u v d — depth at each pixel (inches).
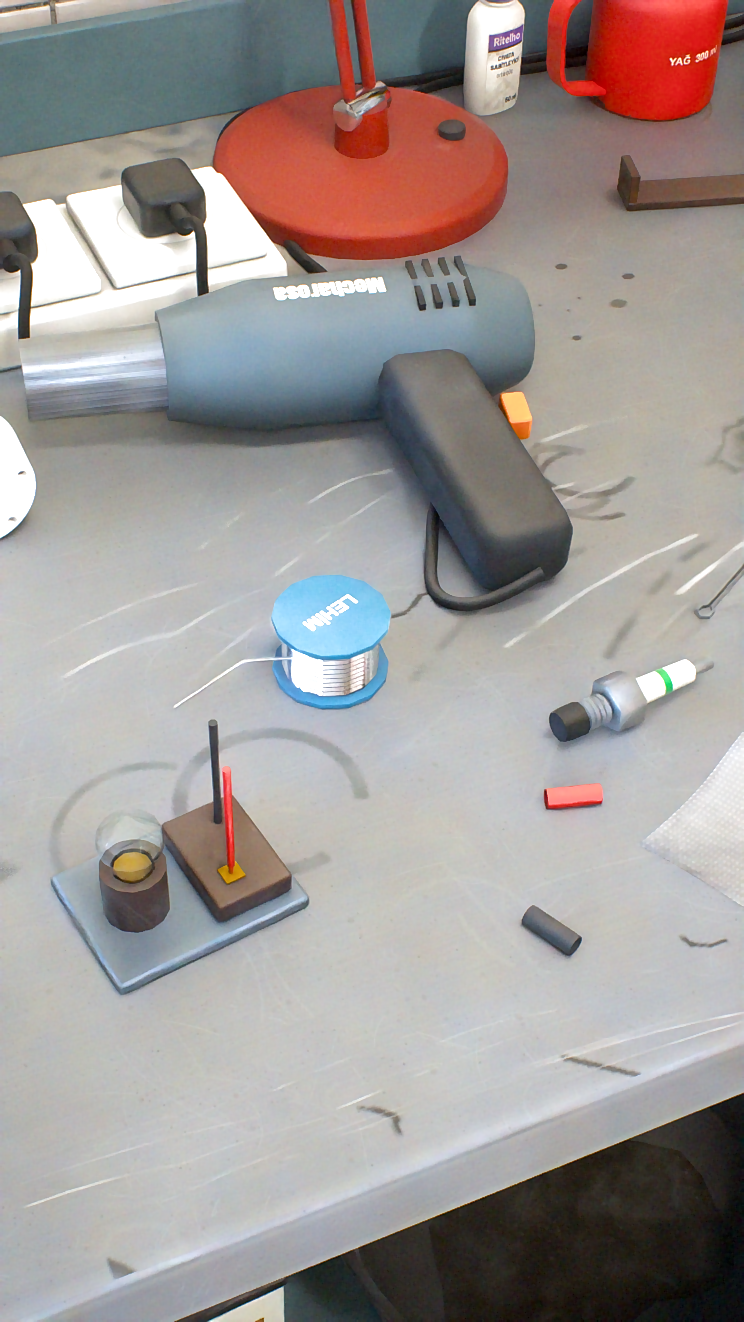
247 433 35.44
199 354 33.52
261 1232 23.85
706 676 31.09
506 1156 25.28
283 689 30.54
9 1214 23.88
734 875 28.05
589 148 43.30
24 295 35.14
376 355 33.87
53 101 41.95
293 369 33.65
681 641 31.67
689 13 42.35
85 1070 25.42
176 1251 23.57
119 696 30.44
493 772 29.45
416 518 33.79
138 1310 23.84
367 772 29.39
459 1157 24.73
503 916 27.44
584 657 31.34
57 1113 24.94
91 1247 23.59
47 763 29.37
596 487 34.54
